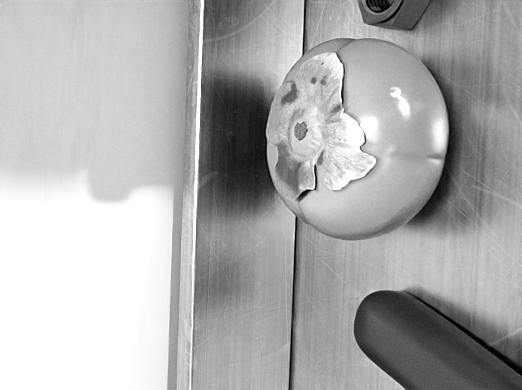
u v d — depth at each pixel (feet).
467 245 0.966
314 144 0.930
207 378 1.117
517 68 0.911
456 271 0.979
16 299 0.995
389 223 0.933
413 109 0.883
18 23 0.973
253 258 1.158
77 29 1.024
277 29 1.159
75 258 1.044
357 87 0.895
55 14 1.004
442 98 0.932
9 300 0.989
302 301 1.204
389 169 0.886
